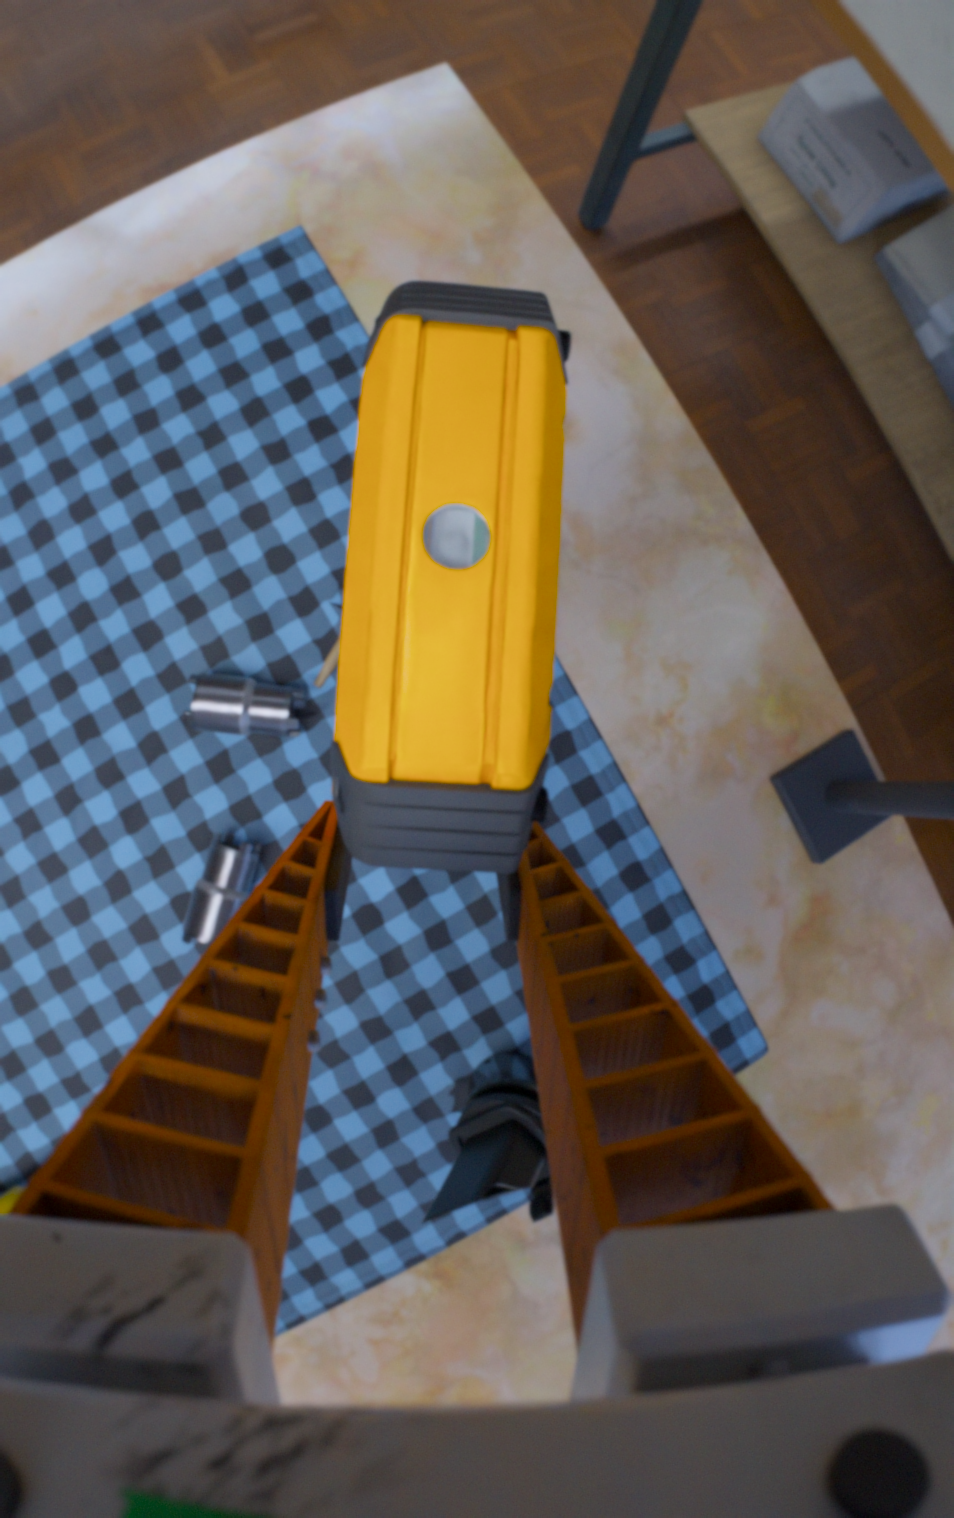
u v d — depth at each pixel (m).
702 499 0.511
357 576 0.106
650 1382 0.057
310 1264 0.486
